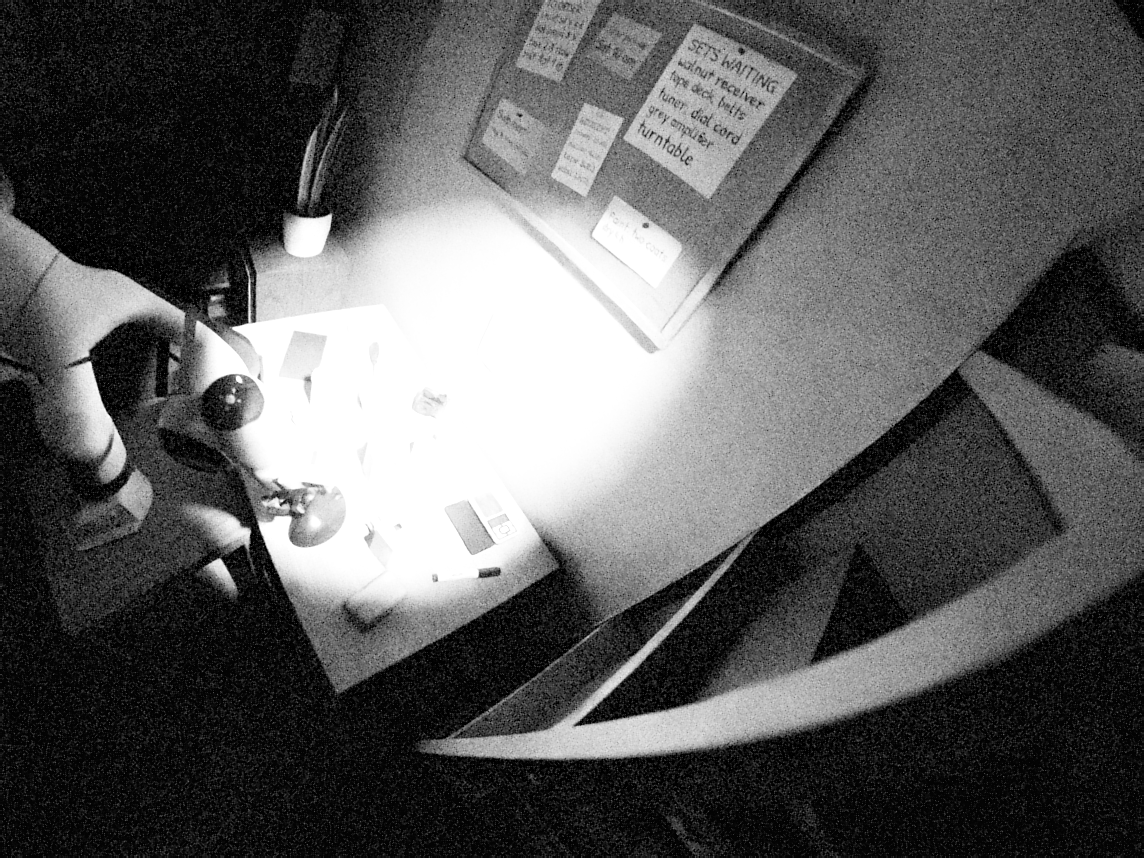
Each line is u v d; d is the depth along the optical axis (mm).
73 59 1020
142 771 767
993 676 57
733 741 126
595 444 771
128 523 632
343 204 1294
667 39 421
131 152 1840
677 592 690
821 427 472
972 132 221
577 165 603
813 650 235
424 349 1118
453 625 739
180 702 962
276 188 1592
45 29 709
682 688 338
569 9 495
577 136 584
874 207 344
